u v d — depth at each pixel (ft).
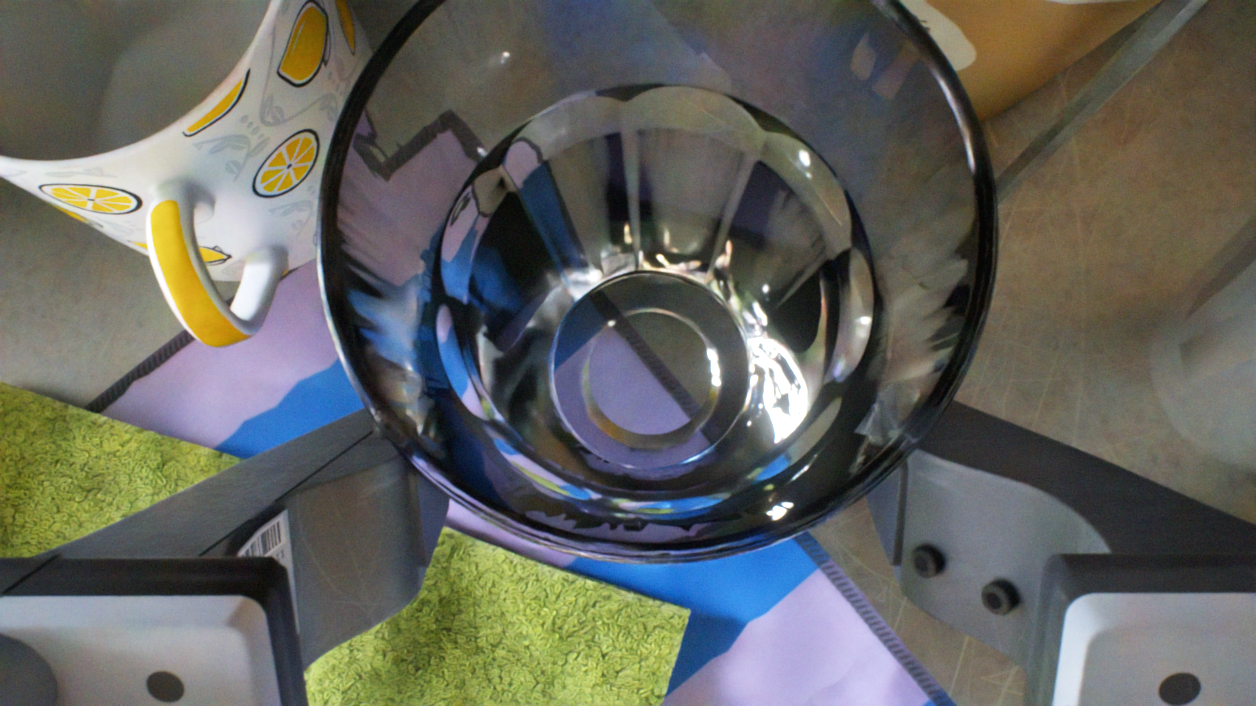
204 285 0.628
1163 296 0.850
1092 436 0.834
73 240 0.908
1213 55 0.868
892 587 0.822
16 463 0.838
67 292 0.900
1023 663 0.412
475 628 0.816
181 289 0.625
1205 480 0.823
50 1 0.805
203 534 0.376
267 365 0.876
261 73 0.635
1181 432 0.831
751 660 0.812
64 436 0.849
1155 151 0.870
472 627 0.816
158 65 0.914
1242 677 0.254
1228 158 0.866
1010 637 0.416
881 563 0.826
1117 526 0.359
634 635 0.810
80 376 0.887
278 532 0.401
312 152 0.741
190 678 0.270
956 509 0.419
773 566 0.826
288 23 0.641
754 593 0.822
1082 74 0.871
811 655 0.811
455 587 0.821
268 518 0.397
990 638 0.424
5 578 0.288
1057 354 0.846
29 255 0.908
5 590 0.282
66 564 0.294
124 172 0.630
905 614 0.818
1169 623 0.251
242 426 0.868
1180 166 0.867
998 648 0.422
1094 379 0.841
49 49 0.821
